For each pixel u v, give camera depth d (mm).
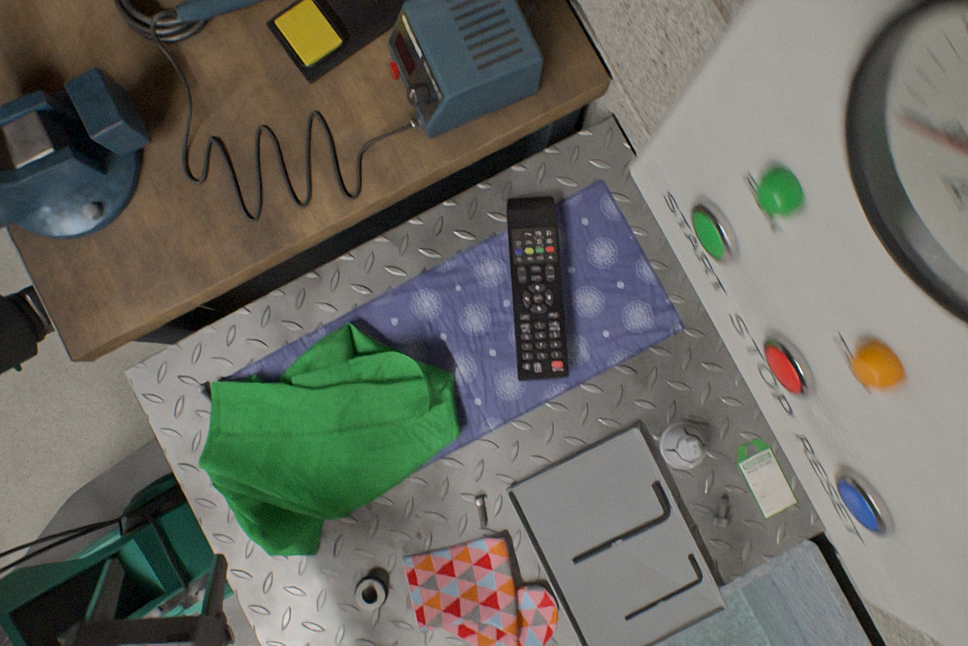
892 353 214
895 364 213
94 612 535
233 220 688
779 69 197
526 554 715
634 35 615
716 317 347
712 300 341
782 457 723
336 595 712
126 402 1569
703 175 280
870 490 274
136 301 682
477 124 695
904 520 263
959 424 200
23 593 794
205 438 722
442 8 615
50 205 666
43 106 622
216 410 716
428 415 706
